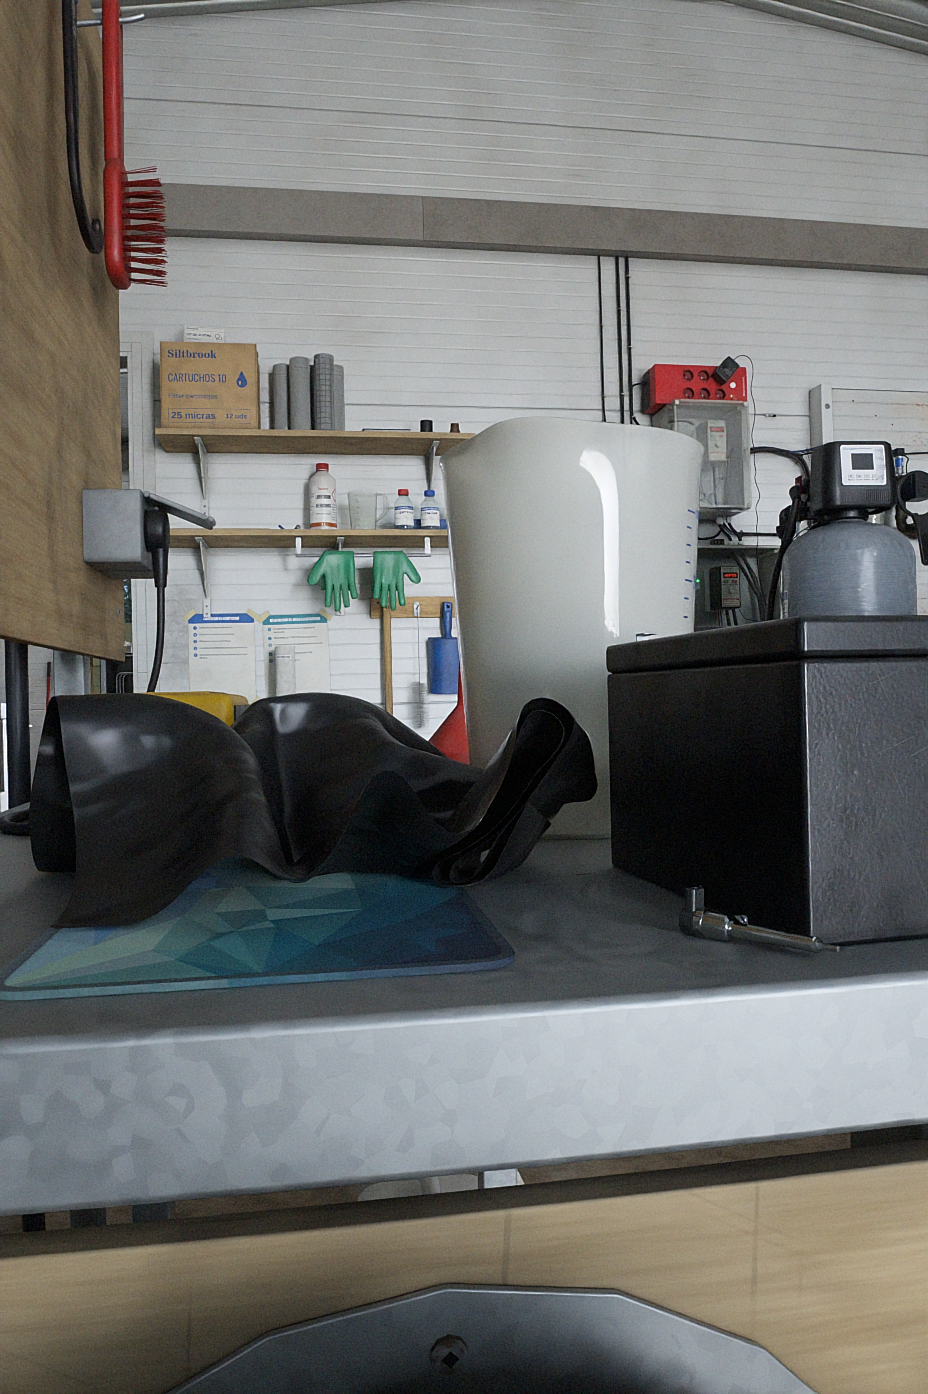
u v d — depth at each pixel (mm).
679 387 3337
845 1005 248
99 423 944
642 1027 240
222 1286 216
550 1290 226
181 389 3009
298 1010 235
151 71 3209
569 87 3436
